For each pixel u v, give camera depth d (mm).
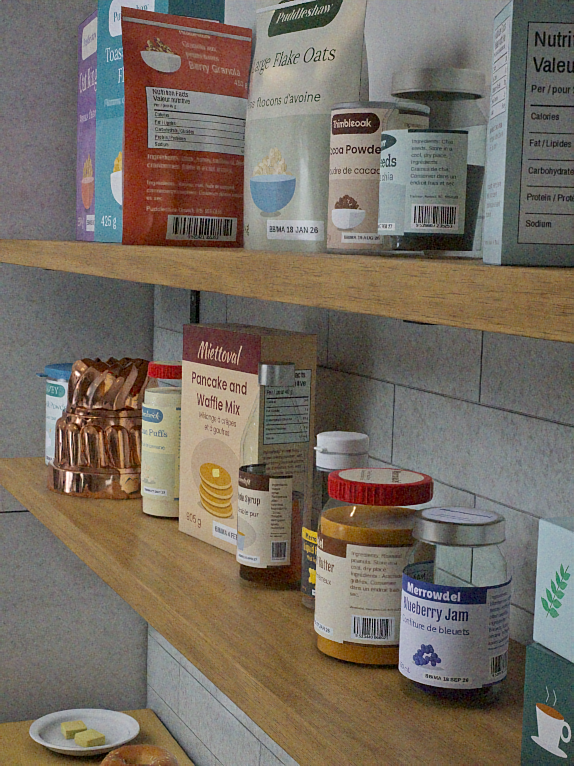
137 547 1323
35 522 1892
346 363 1329
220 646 1010
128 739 1766
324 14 1124
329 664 975
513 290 622
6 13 1797
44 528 1898
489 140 704
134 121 1298
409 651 902
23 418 1868
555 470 997
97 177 1590
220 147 1339
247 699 950
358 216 982
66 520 1450
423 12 1192
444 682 886
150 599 1165
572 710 751
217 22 1444
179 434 1444
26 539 1890
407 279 718
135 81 1293
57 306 1869
